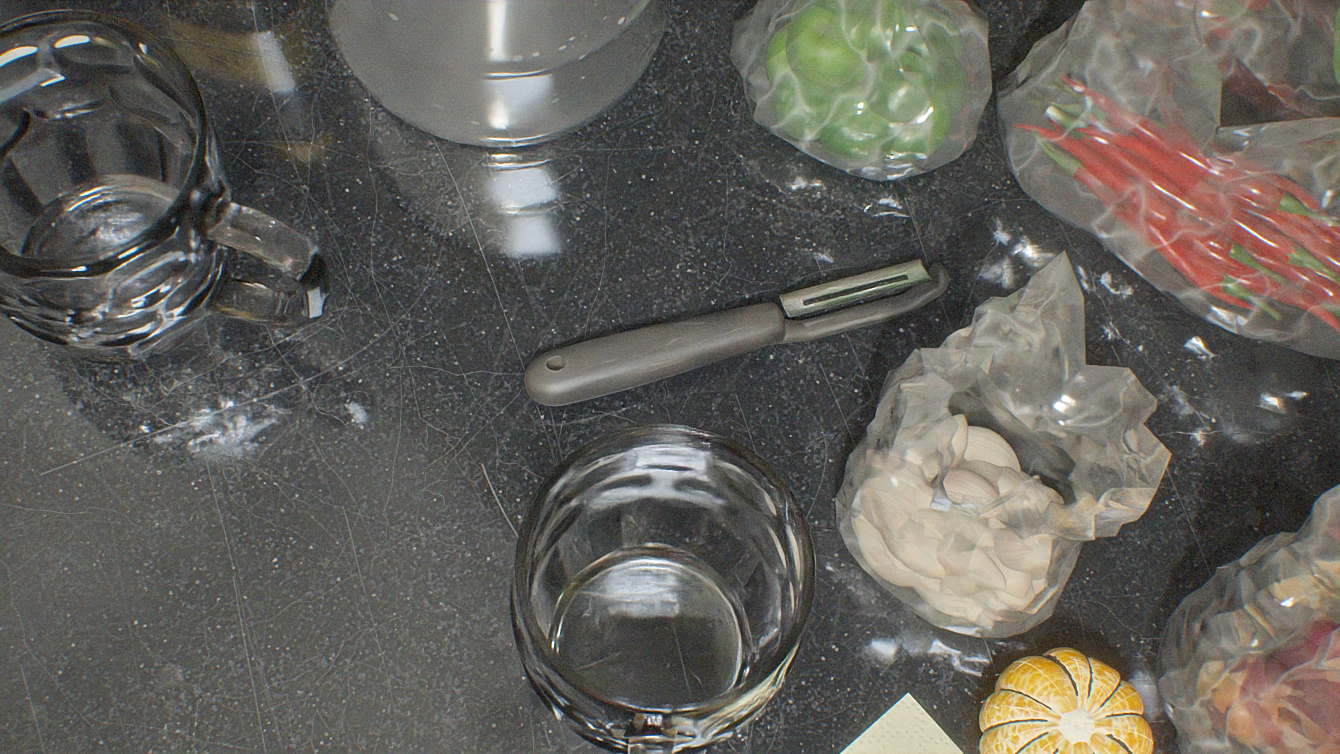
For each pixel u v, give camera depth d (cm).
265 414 82.1
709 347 81.9
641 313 84.2
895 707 79.7
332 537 80.7
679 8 88.6
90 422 81.6
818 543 81.7
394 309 83.7
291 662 79.1
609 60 82.5
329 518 80.9
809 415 83.3
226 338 83.0
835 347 84.2
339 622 79.7
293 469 81.5
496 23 76.8
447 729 78.7
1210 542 82.5
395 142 86.0
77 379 82.1
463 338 83.5
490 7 75.7
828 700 79.8
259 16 87.4
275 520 80.8
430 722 78.7
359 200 85.1
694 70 87.7
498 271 84.5
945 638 80.7
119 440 81.5
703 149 86.6
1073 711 75.5
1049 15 89.4
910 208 86.3
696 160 86.5
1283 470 83.6
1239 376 84.7
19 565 79.7
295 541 80.6
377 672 79.2
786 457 82.7
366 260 84.3
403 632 79.7
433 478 81.7
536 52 79.1
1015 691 76.3
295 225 84.6
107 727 78.0
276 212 84.8
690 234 85.4
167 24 87.1
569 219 85.3
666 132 86.8
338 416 82.2
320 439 81.9
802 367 83.9
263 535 80.6
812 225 85.8
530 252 84.8
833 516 82.0
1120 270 85.9
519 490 81.7
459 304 84.0
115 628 79.2
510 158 86.0
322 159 85.6
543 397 81.3
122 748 77.8
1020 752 75.4
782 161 86.6
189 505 80.8
